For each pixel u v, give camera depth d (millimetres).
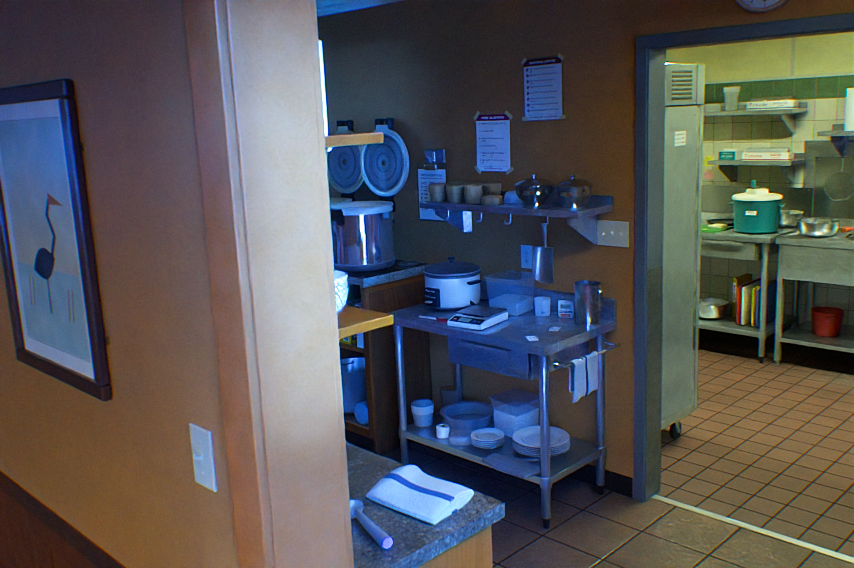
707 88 6379
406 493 1968
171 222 1430
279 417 1346
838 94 5725
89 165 1625
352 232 4302
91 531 1968
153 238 1487
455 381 4481
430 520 1871
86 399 1847
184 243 1410
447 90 4268
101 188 1605
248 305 1286
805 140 5932
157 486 1659
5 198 1965
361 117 4773
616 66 3557
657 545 3453
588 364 3521
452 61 4210
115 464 1793
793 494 3843
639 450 3798
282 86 1281
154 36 1362
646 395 3739
